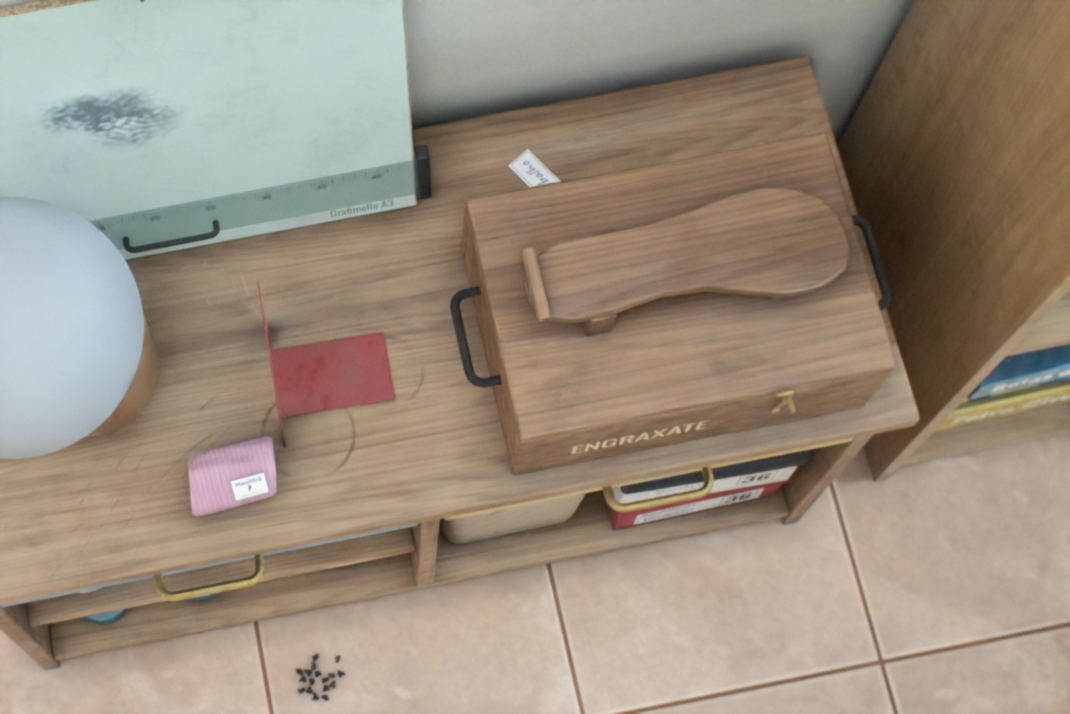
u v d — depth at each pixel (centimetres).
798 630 204.2
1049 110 146.8
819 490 194.1
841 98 192.4
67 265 141.2
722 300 156.8
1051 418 203.5
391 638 204.9
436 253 171.3
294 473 164.9
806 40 177.9
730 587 205.9
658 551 207.4
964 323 173.1
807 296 156.8
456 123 175.5
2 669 204.8
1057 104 145.2
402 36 153.9
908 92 176.4
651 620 204.9
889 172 185.6
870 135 189.1
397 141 164.6
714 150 174.0
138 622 201.1
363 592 201.6
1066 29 141.3
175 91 154.4
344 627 205.4
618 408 154.0
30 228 142.0
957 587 205.3
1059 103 144.8
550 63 172.0
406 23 159.6
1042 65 146.6
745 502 203.9
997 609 204.4
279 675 203.9
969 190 166.0
